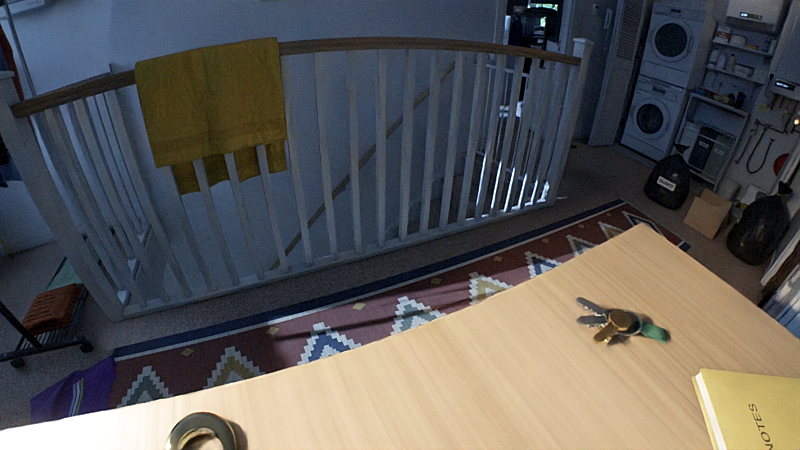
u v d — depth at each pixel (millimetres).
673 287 246
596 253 291
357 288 1336
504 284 1366
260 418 157
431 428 159
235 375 952
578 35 2477
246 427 151
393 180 2518
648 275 262
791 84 1468
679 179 1871
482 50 1169
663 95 2598
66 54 1065
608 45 2708
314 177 2211
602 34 2590
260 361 1012
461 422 162
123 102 1363
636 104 2943
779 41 1546
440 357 200
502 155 1575
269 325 1148
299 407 166
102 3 1038
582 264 277
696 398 151
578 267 274
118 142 1350
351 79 1041
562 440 146
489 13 2038
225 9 1377
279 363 1014
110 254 938
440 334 216
